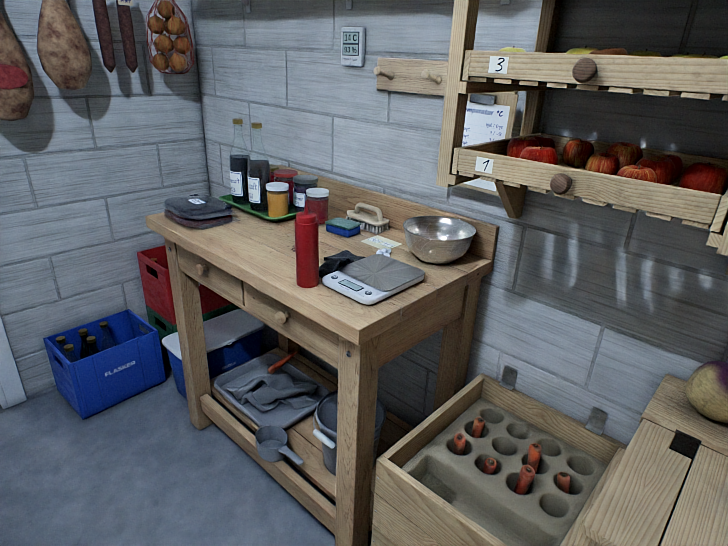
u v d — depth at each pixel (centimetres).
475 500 120.7
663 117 99.2
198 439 185.7
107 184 199.8
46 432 185.5
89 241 201.5
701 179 77.5
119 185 203.5
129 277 219.2
